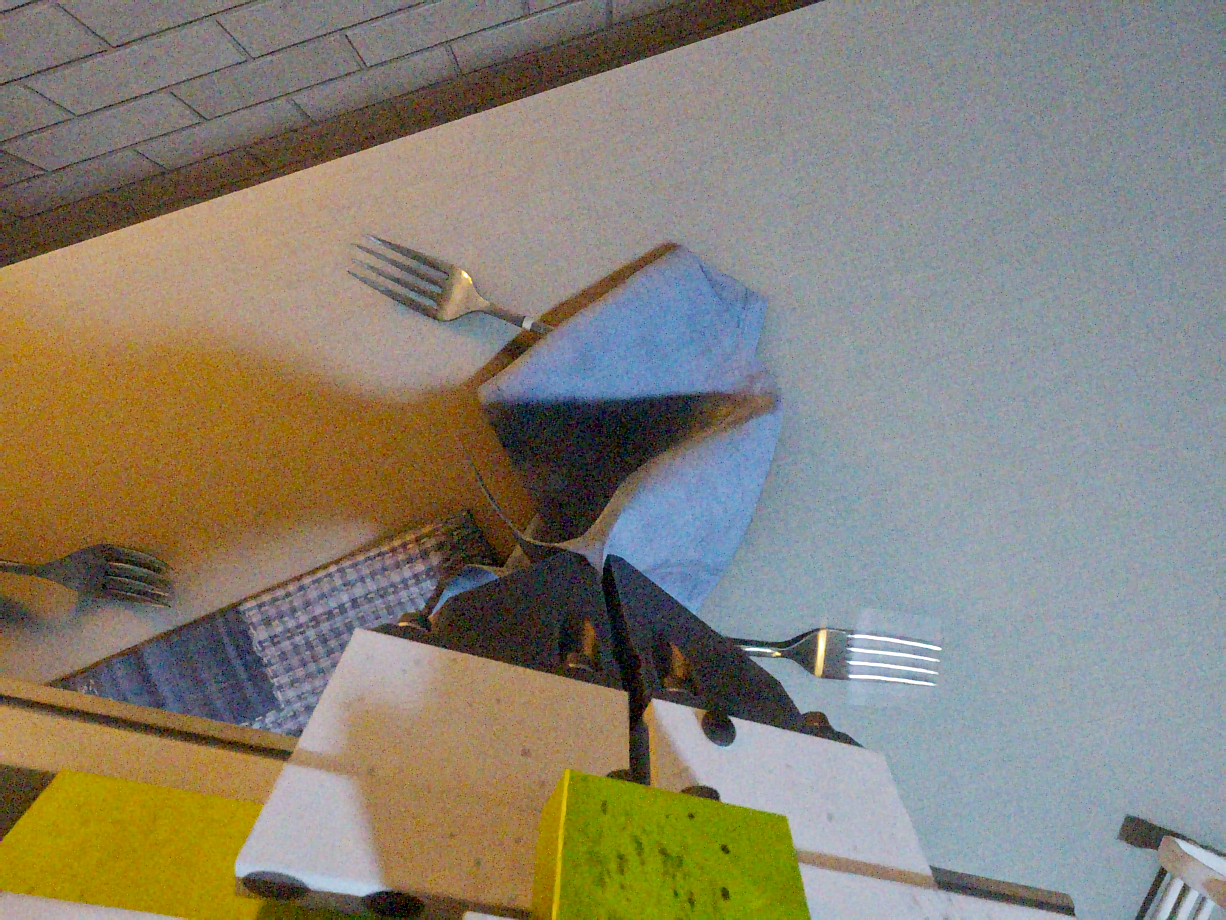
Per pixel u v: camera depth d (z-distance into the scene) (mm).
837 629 303
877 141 291
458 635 91
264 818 59
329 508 302
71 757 67
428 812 65
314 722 70
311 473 302
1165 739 306
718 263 295
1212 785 307
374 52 688
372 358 298
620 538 160
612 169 293
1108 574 302
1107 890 310
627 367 280
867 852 80
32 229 814
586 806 61
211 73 646
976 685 305
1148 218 292
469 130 292
